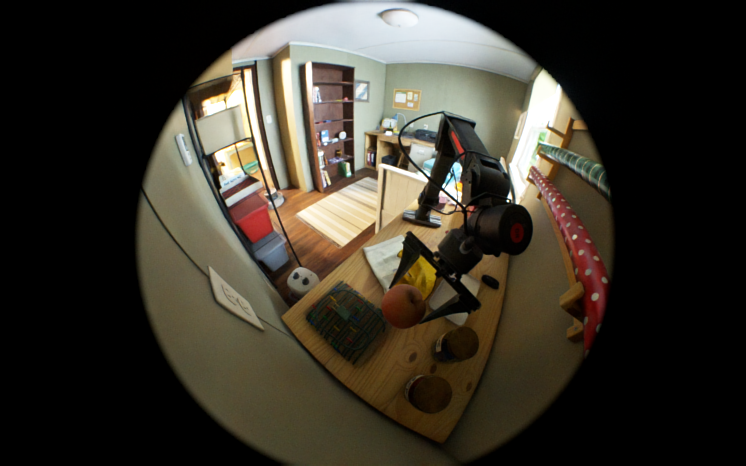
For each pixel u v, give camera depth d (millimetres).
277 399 81
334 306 410
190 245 122
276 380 109
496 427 120
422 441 176
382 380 306
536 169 391
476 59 1022
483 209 200
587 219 163
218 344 74
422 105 2176
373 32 848
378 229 1691
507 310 399
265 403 65
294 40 800
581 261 105
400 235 650
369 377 310
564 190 280
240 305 174
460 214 794
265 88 1312
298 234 1711
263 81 1219
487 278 500
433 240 646
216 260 203
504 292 473
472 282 502
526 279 375
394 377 311
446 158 409
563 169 293
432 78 1749
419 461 83
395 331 397
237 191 780
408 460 81
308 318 389
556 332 156
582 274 97
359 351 340
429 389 209
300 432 59
